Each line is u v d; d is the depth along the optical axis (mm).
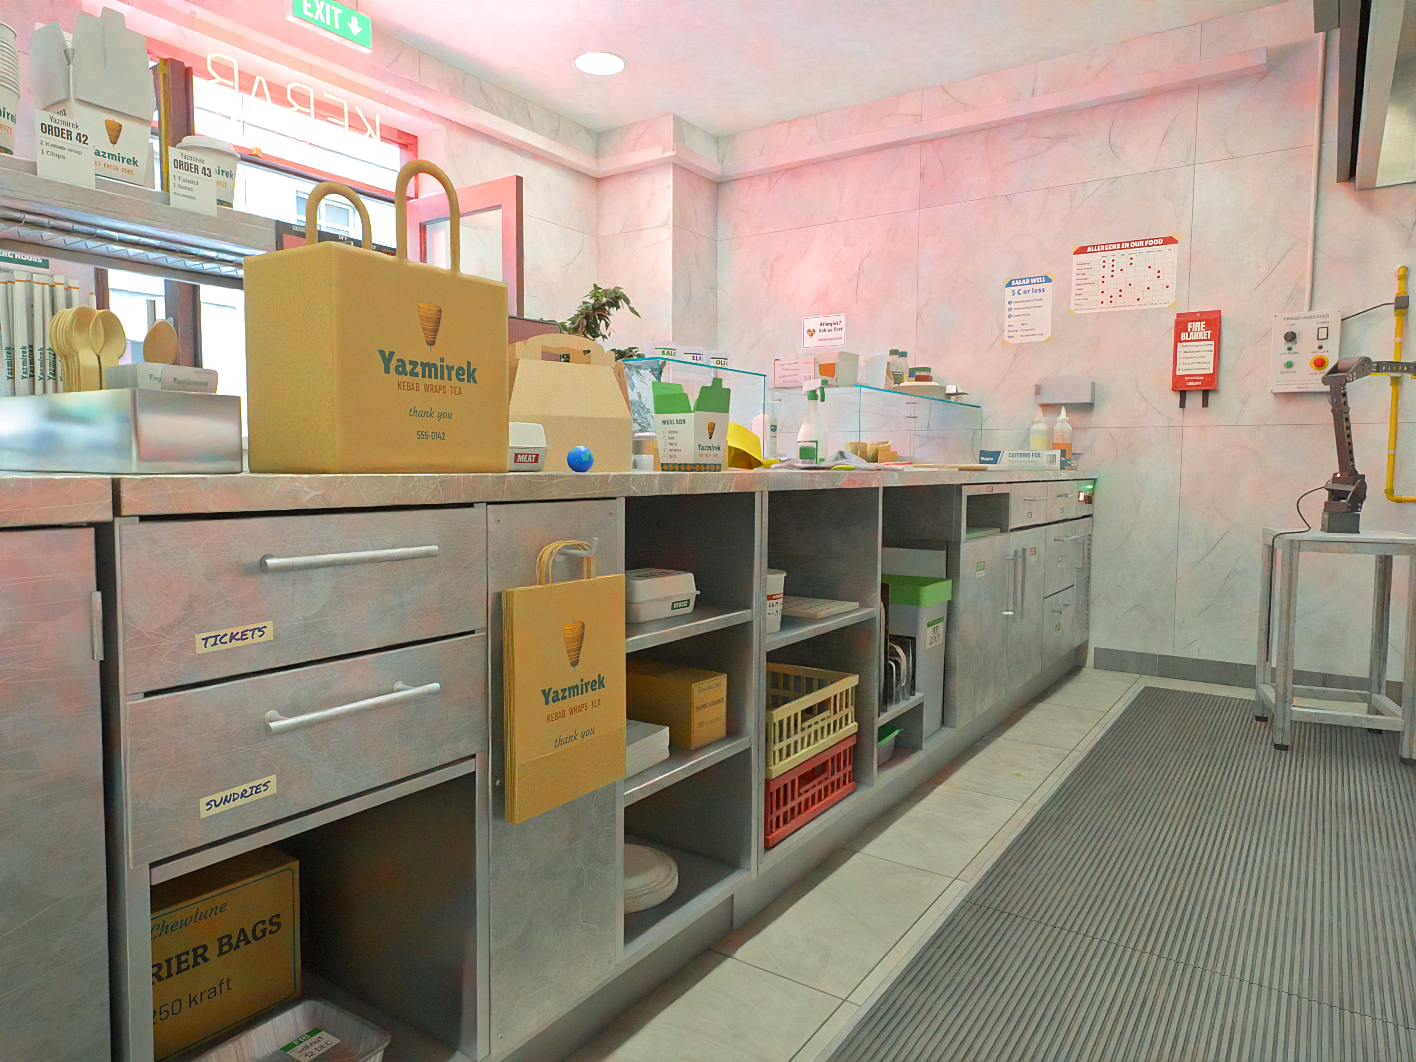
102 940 810
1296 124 3625
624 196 4992
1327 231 3585
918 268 4519
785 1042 1448
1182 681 3912
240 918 1241
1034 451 3576
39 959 771
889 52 4071
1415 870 2102
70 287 1007
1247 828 2332
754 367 5078
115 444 845
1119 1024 1505
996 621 2959
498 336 1147
